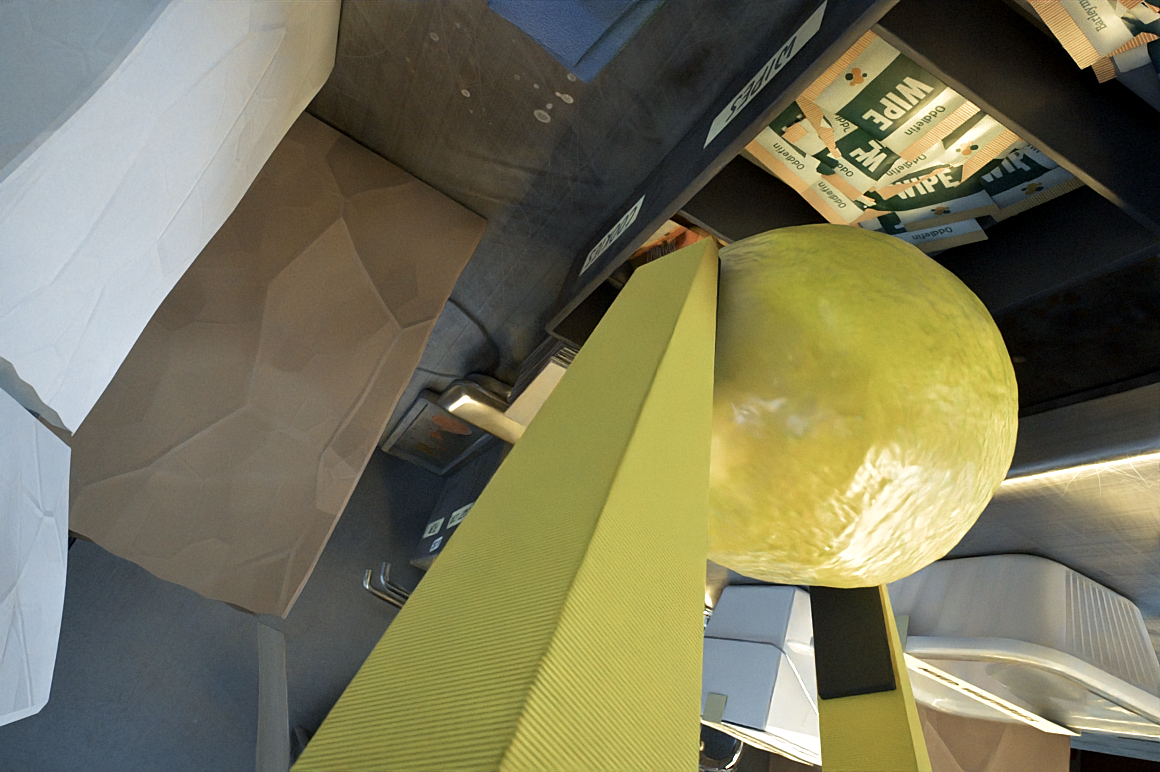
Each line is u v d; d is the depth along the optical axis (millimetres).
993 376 111
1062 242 340
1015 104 276
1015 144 320
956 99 304
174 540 420
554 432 72
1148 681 359
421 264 535
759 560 115
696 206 381
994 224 372
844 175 364
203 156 333
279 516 443
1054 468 308
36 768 976
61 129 232
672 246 466
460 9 403
